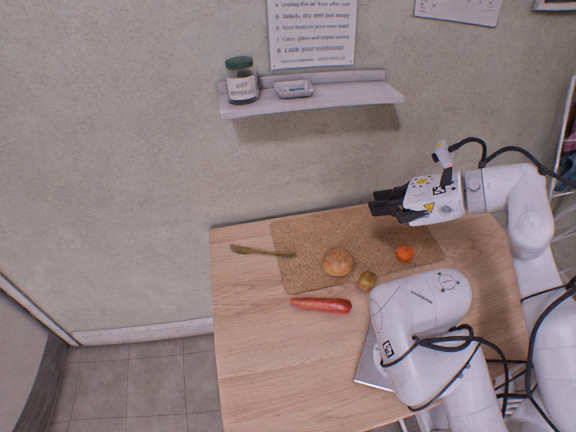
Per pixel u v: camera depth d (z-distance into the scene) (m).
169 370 1.331
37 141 0.668
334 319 0.752
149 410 1.176
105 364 1.323
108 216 0.898
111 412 1.147
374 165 0.992
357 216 1.014
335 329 0.732
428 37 0.717
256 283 0.838
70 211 0.847
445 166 0.455
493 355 0.640
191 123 0.765
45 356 1.160
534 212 0.359
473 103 0.892
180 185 0.886
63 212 0.842
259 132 0.828
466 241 0.923
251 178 0.926
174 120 0.747
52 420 1.093
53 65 0.561
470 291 0.442
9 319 1.002
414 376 0.372
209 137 0.804
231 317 0.762
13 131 0.629
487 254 0.879
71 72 0.586
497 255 0.873
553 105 0.955
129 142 0.755
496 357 0.635
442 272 0.460
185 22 0.590
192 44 0.629
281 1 0.599
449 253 0.891
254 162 0.890
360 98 0.683
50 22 0.503
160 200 0.906
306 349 0.696
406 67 0.772
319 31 0.664
